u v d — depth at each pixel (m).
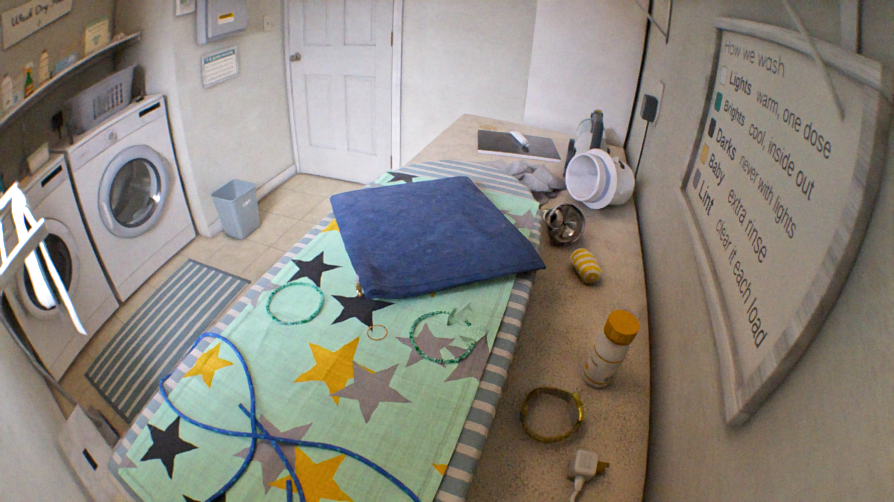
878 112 0.056
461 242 0.470
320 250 0.473
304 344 0.358
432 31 1.933
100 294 1.473
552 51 1.093
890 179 0.064
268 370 0.329
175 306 1.704
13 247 0.772
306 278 0.430
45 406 0.732
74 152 1.092
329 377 0.330
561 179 0.887
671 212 0.596
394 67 2.132
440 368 0.348
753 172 0.286
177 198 1.926
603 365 0.434
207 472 0.241
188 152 1.810
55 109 1.200
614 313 0.422
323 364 0.341
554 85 1.162
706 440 0.279
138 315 1.620
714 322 0.314
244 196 2.059
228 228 2.154
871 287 0.092
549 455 0.391
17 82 0.612
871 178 0.083
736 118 0.329
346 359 0.348
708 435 0.279
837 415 0.100
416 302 0.412
